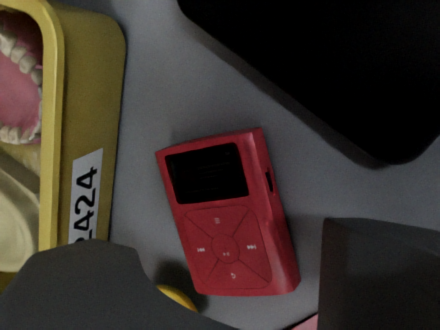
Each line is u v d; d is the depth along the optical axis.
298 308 0.197
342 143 0.168
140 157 0.218
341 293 0.114
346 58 0.147
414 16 0.135
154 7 0.192
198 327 0.058
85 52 0.174
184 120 0.200
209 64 0.186
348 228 0.109
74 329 0.059
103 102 0.196
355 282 0.107
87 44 0.174
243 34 0.162
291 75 0.158
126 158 0.222
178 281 0.227
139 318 0.061
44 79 0.161
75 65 0.171
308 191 0.180
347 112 0.152
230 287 0.193
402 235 0.099
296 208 0.184
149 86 0.204
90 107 0.188
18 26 0.212
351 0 0.142
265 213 0.177
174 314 0.062
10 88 0.235
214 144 0.178
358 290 0.106
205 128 0.195
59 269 0.086
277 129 0.179
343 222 0.120
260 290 0.186
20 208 0.235
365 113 0.149
